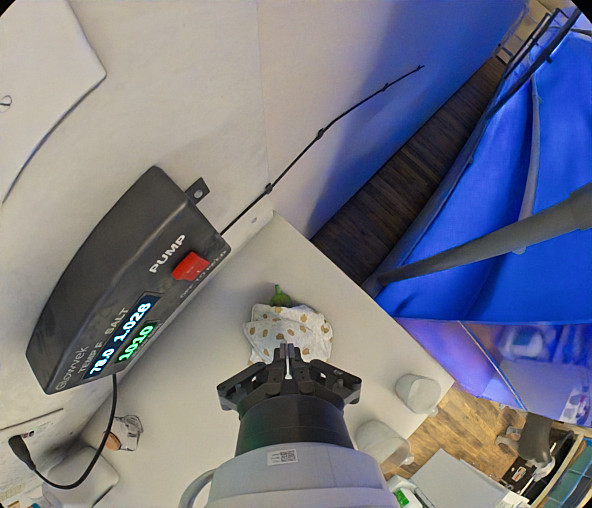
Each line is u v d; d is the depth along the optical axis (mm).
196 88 99
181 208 114
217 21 68
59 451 214
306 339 310
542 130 368
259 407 128
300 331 309
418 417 343
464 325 349
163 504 268
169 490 283
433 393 353
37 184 58
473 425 1128
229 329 364
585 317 104
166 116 100
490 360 343
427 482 895
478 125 862
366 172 1014
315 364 213
